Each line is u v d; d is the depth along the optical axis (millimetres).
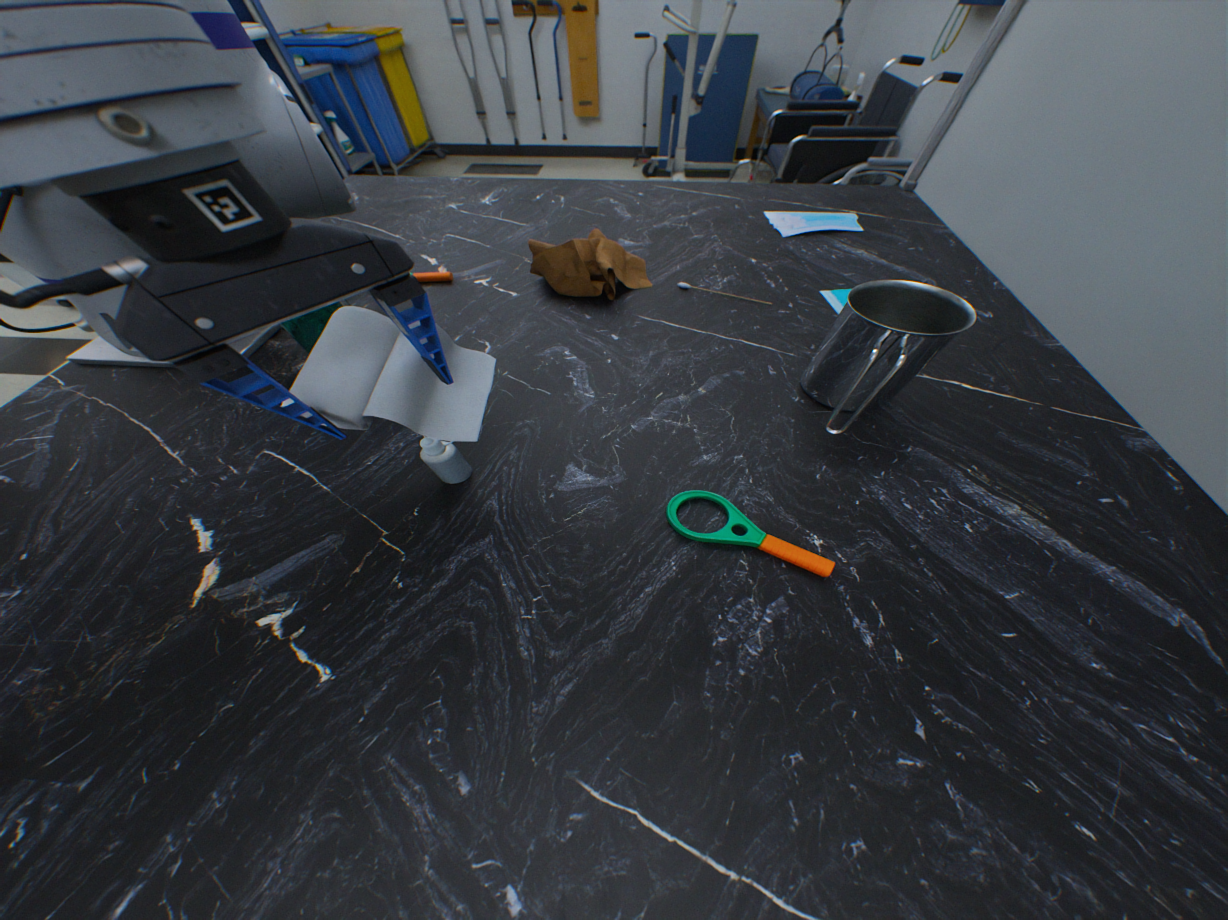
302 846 250
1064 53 598
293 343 574
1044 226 606
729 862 244
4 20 107
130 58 123
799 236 784
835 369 443
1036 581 353
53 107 119
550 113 3362
